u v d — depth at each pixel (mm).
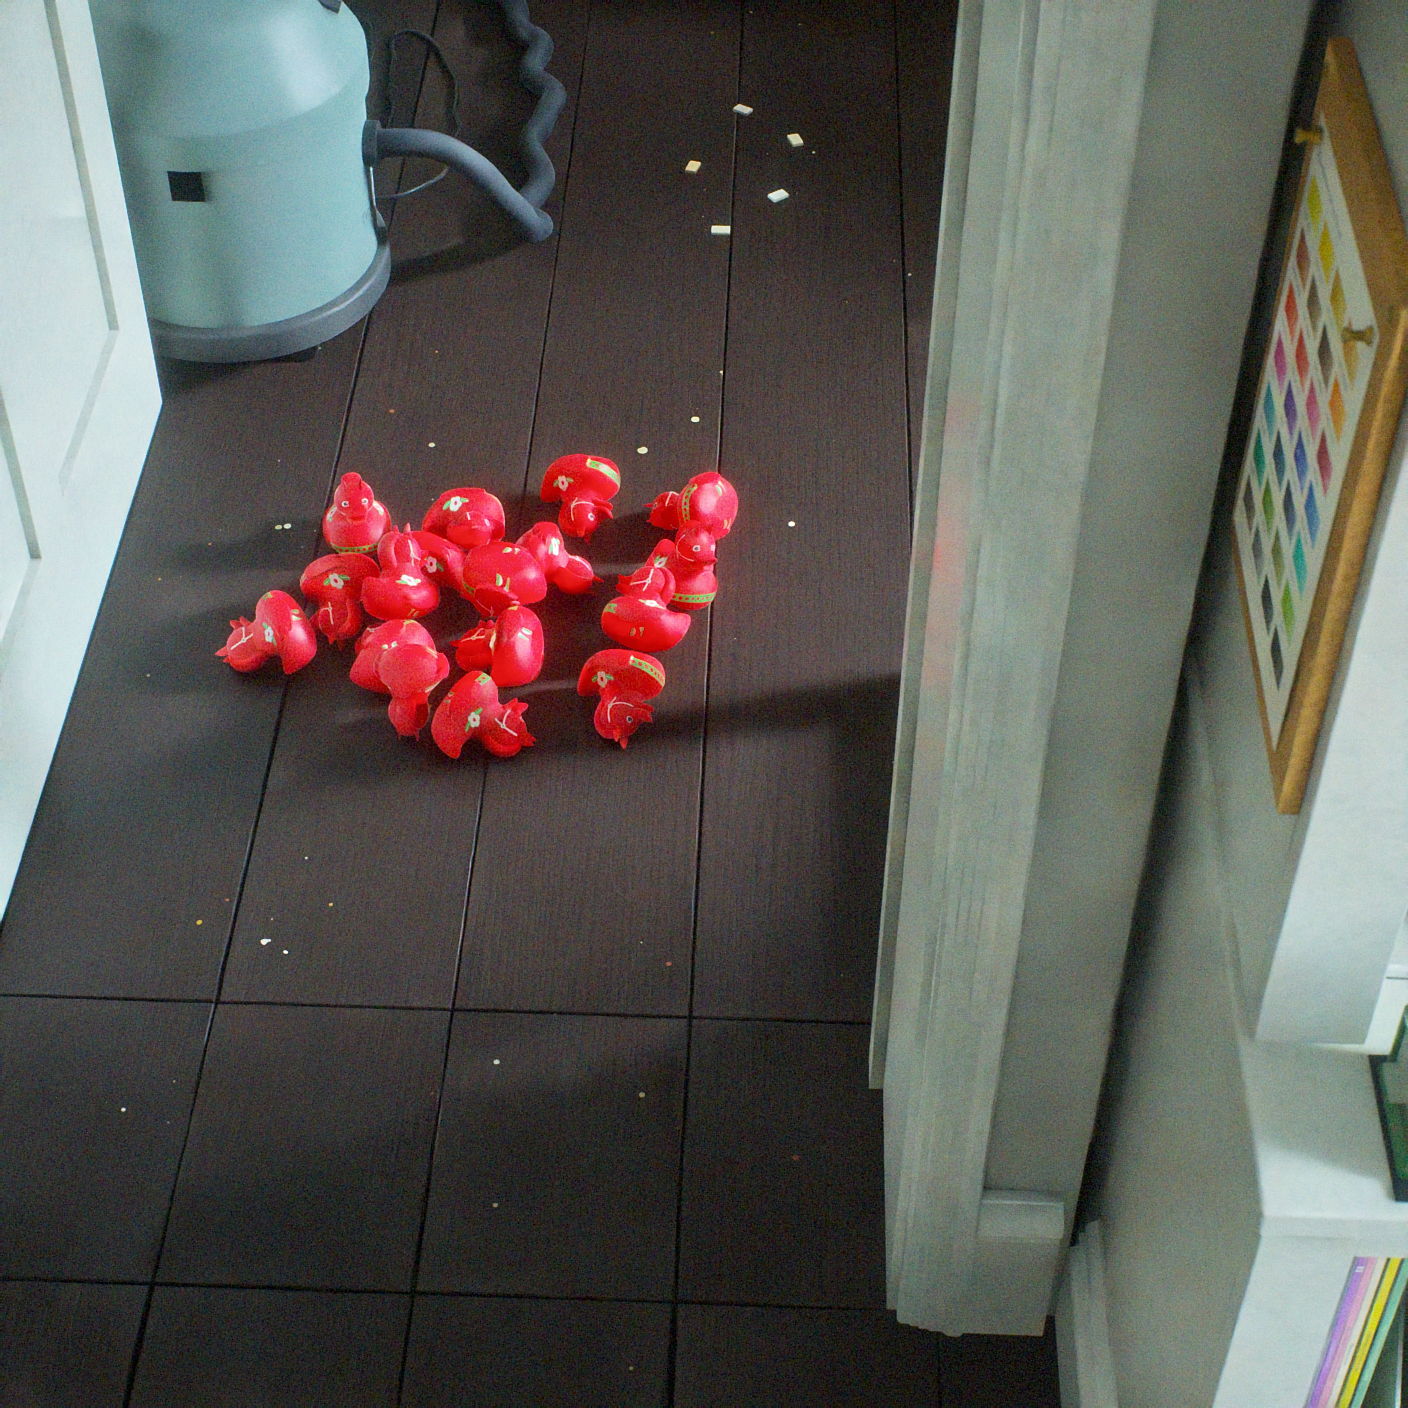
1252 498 1335
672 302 3003
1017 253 1297
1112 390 1370
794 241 3096
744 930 2307
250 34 2622
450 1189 2103
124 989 2253
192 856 2367
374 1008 2244
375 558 2672
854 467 2784
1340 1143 1318
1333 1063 1355
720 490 2663
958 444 1541
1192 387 1366
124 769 2448
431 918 2315
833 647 2577
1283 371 1268
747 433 2826
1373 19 1160
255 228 2729
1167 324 1338
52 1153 2127
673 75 3371
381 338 2949
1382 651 1158
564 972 2270
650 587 2546
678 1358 1992
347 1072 2189
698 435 2823
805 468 2783
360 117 2786
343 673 2546
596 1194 2101
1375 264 1090
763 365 2916
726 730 2491
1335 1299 1367
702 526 2582
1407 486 1090
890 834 1960
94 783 2434
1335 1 1240
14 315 2278
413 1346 1998
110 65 2630
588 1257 2057
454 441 2813
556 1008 2241
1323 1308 1374
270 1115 2156
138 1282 2040
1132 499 1423
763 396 2874
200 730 2486
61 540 2451
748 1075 2189
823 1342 2003
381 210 3138
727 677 2545
